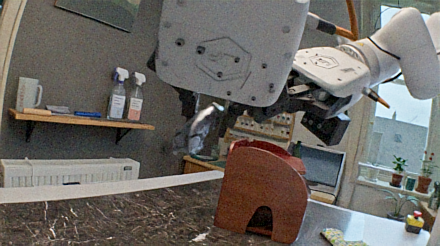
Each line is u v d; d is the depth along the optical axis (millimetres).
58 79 1094
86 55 1197
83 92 1230
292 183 619
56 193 629
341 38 343
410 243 628
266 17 147
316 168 1804
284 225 623
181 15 158
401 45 292
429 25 336
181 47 178
